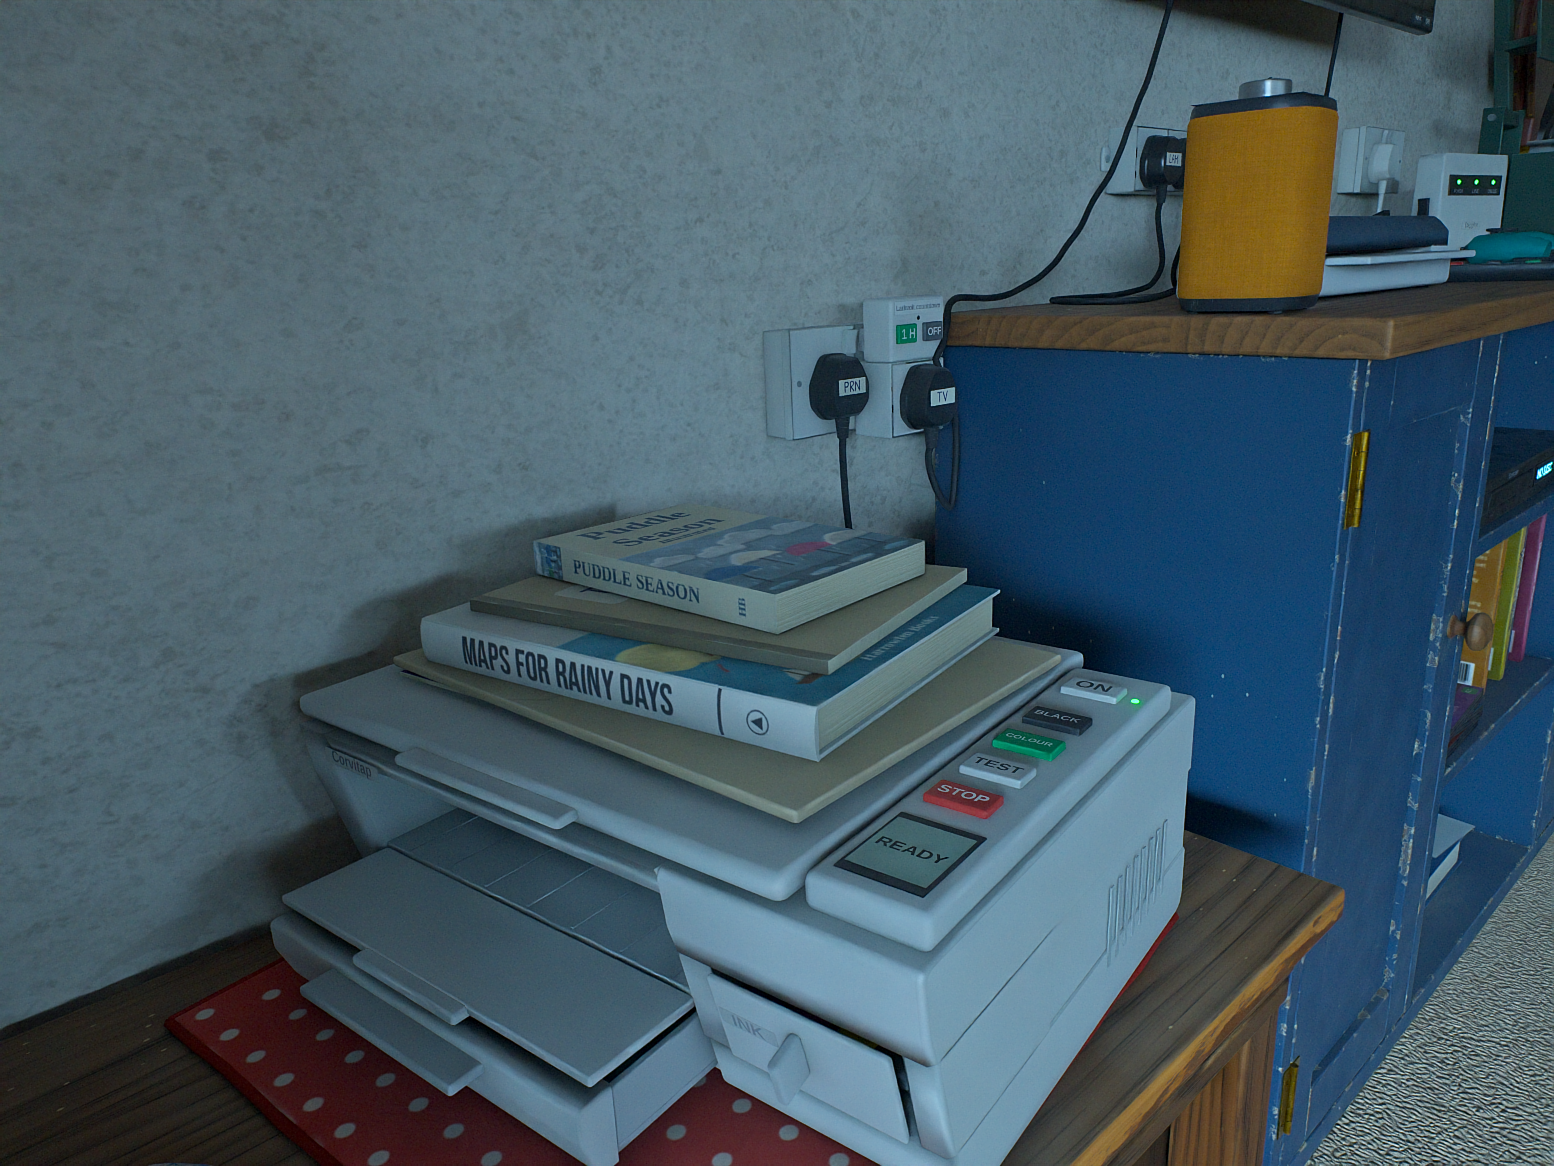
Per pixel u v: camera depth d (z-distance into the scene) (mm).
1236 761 820
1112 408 832
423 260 664
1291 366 727
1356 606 775
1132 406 819
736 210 820
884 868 408
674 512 723
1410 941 1045
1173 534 817
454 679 591
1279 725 789
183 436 592
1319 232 746
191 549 605
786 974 416
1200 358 772
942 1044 392
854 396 862
